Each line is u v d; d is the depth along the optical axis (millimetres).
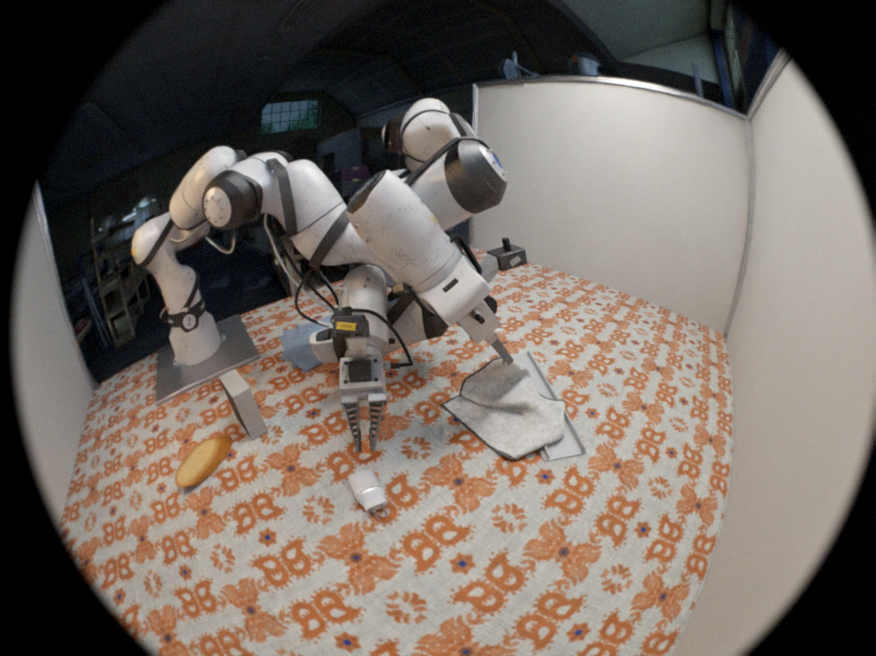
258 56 1804
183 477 299
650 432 457
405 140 495
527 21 2503
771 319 356
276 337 729
